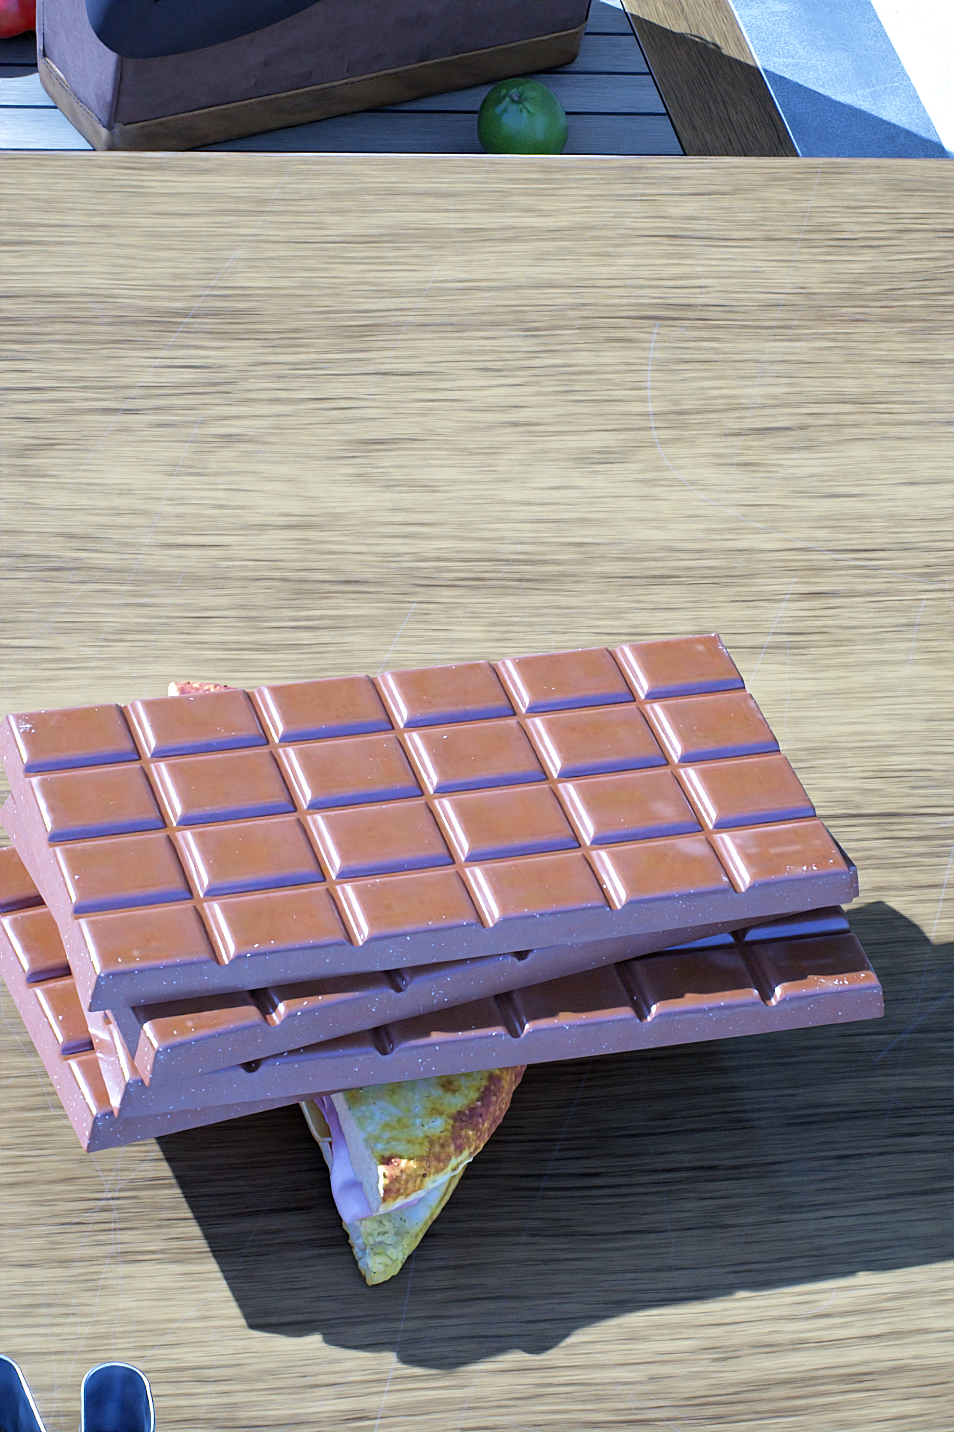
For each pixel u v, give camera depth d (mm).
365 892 694
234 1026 675
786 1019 717
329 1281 701
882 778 833
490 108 2515
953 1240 732
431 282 951
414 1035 691
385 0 2516
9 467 869
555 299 953
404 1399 683
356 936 689
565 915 701
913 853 816
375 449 895
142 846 695
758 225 993
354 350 924
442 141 2573
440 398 914
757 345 951
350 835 705
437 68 2589
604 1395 691
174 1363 681
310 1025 683
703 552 884
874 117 2678
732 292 968
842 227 998
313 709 731
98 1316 687
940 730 848
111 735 716
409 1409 682
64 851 691
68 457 875
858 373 949
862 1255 726
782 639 864
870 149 2645
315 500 877
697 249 980
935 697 857
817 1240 727
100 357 906
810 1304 715
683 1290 713
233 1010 678
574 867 708
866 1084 761
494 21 2593
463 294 949
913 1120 755
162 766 713
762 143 2633
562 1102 744
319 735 728
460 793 722
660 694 753
